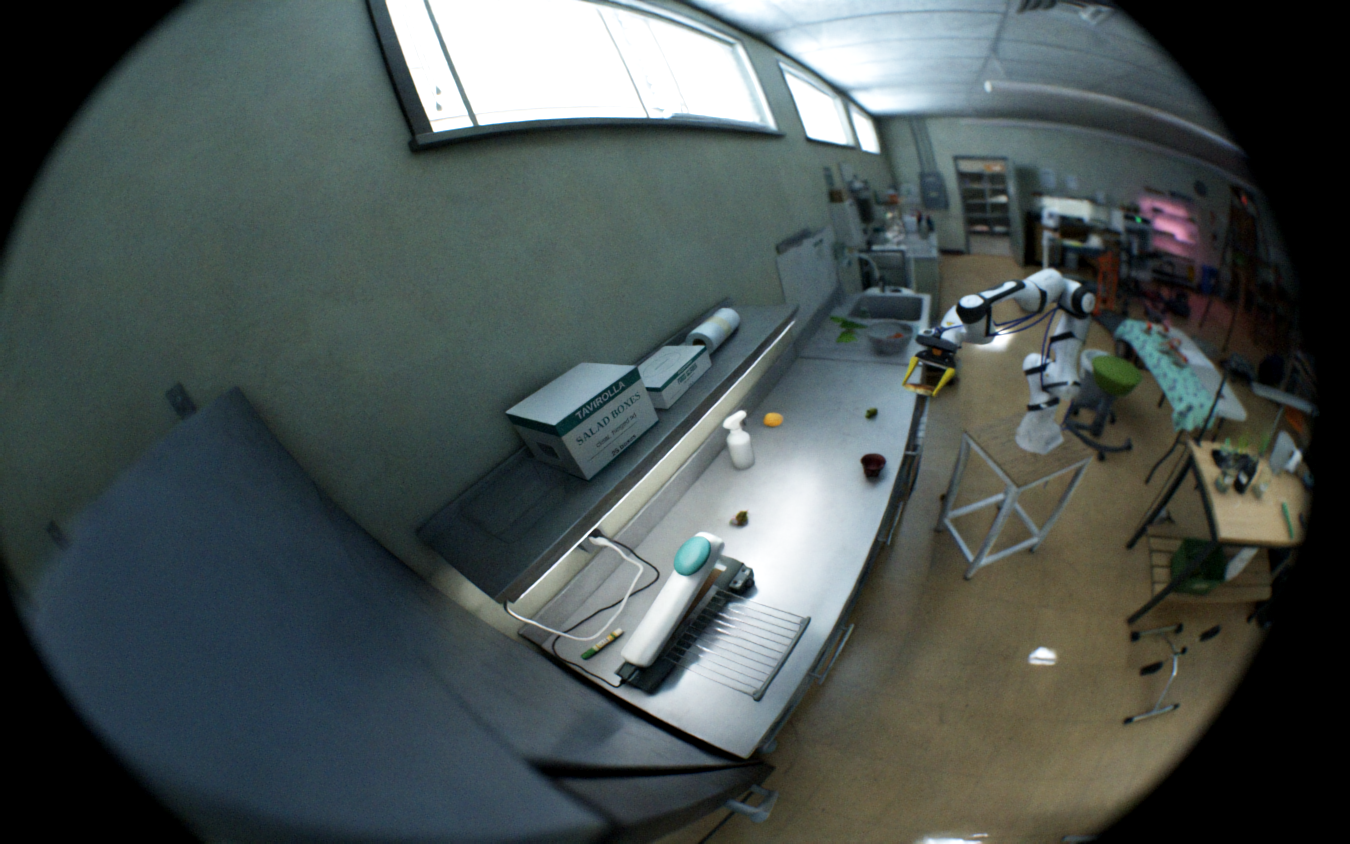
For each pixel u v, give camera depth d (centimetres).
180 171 21.3
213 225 30.4
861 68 190.2
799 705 117.9
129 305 22.4
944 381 93.9
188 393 33.4
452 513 70.6
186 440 11.5
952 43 103.4
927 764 71.8
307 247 44.0
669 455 123.2
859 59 168.0
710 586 89.7
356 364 54.8
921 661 114.7
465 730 11.8
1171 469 106.1
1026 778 40.3
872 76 212.0
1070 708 56.5
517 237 72.9
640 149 92.8
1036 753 48.5
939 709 91.7
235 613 6.5
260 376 42.7
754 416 157.8
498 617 81.8
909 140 461.8
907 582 151.0
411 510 65.1
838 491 111.3
